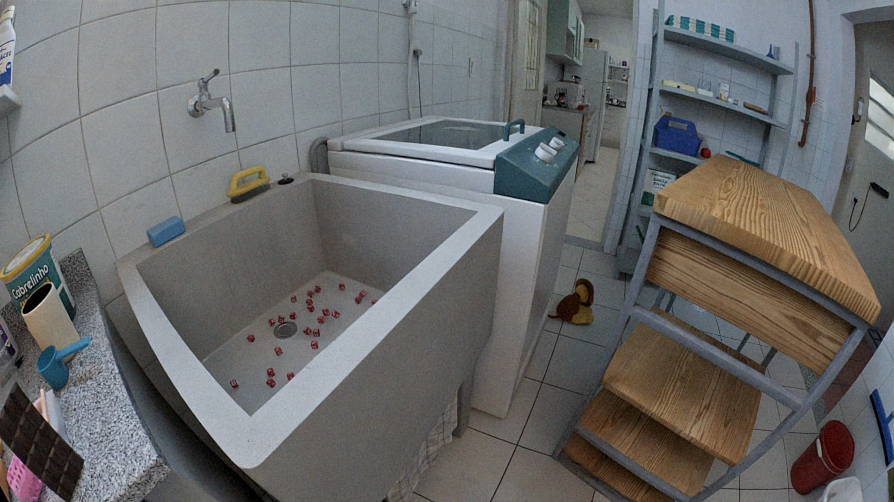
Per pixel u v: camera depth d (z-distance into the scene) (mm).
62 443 77
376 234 811
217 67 553
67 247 299
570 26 2707
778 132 1308
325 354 312
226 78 588
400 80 1216
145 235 494
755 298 407
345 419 301
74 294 303
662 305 1722
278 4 627
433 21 1283
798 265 309
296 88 796
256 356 646
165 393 553
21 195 163
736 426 536
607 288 1888
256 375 598
